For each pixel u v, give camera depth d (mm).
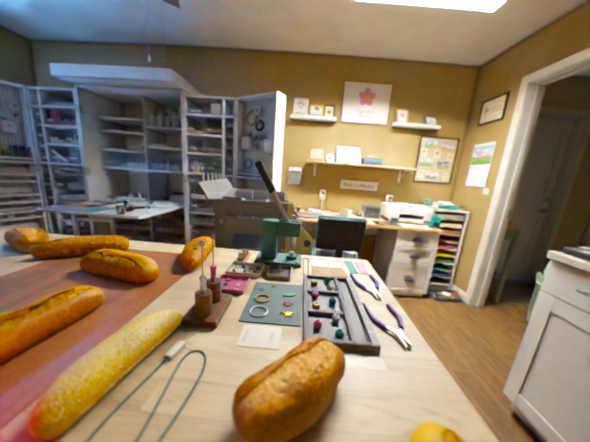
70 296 350
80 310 355
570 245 2764
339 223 1800
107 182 2451
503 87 2056
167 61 2460
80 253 598
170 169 2610
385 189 2692
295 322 400
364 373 306
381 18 1789
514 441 1045
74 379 223
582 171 2562
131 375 276
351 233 1823
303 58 2409
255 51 2410
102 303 409
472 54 2163
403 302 2243
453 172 2620
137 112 2568
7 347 268
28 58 2455
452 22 1759
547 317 1011
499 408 1207
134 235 2666
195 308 377
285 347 343
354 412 253
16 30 2274
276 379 230
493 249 2121
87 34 2297
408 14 1719
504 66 2058
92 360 244
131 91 2095
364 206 2524
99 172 2343
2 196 2004
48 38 2408
